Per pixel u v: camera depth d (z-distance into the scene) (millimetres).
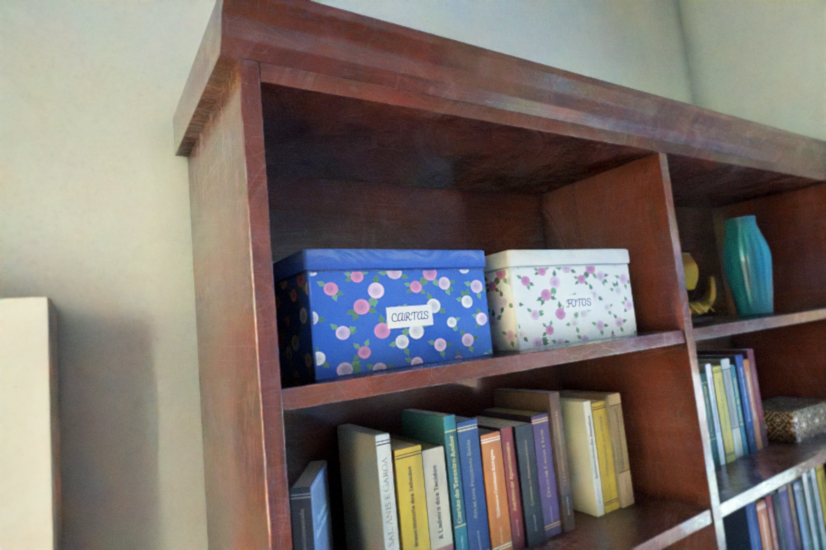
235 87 541
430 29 1118
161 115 800
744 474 1020
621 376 1005
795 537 1182
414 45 621
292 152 754
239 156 535
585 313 842
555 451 844
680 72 1655
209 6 865
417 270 681
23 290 679
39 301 547
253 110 532
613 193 1009
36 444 529
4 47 705
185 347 772
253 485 522
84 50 756
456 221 1038
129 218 757
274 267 671
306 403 527
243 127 524
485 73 694
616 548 757
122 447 713
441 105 667
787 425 1212
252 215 516
